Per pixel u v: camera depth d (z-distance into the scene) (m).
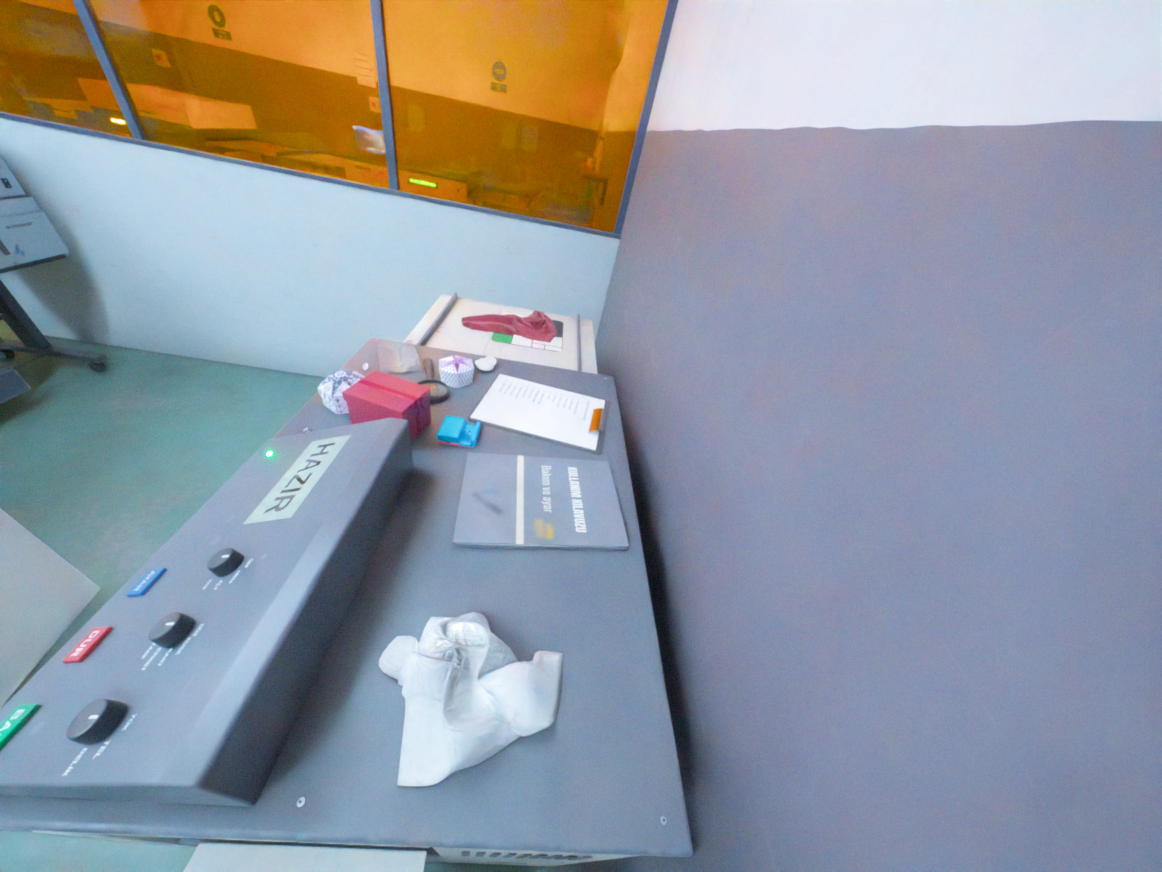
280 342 2.394
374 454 0.561
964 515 0.277
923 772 0.279
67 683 0.362
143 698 0.332
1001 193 0.283
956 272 0.307
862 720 0.330
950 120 0.330
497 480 0.702
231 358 2.477
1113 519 0.207
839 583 0.372
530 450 0.803
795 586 0.428
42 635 1.190
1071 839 0.206
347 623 0.486
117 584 1.387
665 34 1.496
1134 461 0.203
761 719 0.451
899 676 0.305
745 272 0.642
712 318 0.743
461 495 0.661
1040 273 0.254
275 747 0.374
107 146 1.760
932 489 0.301
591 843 0.372
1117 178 0.225
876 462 0.352
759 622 0.479
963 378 0.290
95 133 1.726
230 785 0.314
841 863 0.329
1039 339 0.249
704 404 0.722
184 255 2.066
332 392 0.759
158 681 0.342
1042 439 0.241
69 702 0.345
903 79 0.384
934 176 0.337
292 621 0.374
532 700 0.429
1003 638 0.245
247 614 0.378
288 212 1.920
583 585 0.583
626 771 0.419
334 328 2.324
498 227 1.944
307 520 0.471
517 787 0.394
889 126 0.393
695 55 1.115
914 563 0.306
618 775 0.416
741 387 0.602
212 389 2.276
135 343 2.421
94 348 2.381
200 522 0.519
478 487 0.681
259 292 2.190
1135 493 0.201
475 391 0.936
